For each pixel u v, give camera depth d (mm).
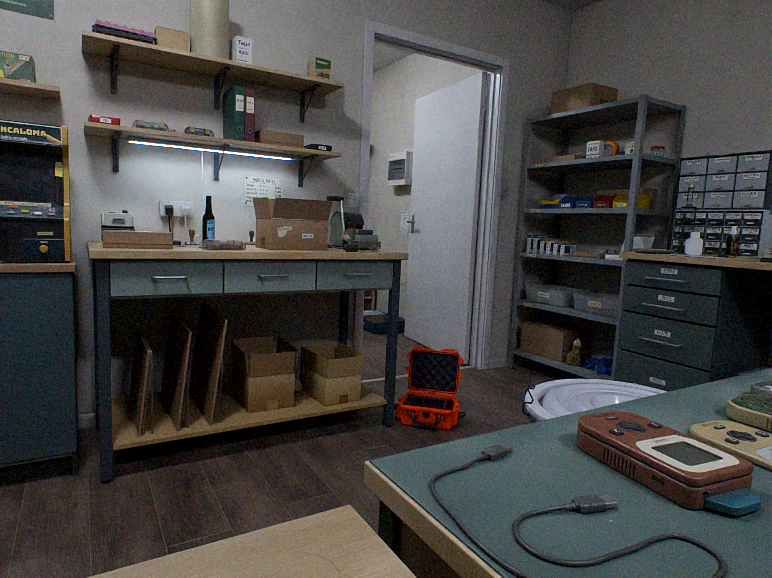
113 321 2359
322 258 2165
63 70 2148
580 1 3453
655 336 2559
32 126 1838
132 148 2313
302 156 2636
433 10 3035
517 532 385
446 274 3875
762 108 2634
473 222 3558
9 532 1566
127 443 1891
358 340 3031
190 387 2446
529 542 380
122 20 2234
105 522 1635
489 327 3565
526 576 337
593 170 3418
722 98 2795
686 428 621
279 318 2774
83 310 2292
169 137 2193
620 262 2889
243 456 2125
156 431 2003
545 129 3628
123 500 1764
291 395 2318
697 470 444
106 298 1792
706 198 2721
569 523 407
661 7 3074
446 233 3870
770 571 360
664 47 3063
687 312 2421
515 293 3587
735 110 2741
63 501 1743
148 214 2380
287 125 2666
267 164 2637
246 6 2490
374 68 5134
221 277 1988
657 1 3094
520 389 3182
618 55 3322
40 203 1900
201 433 2027
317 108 2739
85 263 2273
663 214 2970
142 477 1922
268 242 2188
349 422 2535
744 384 821
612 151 3373
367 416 2624
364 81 2846
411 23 2970
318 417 2582
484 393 3073
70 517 1654
